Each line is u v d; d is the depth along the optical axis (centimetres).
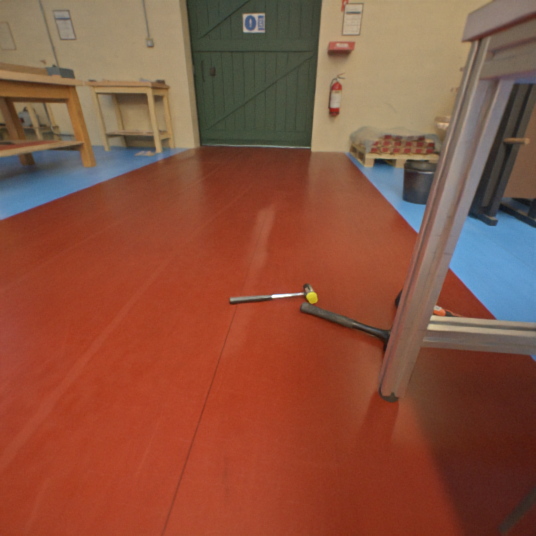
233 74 445.9
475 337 57.1
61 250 136.3
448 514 49.6
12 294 104.6
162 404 67.0
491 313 98.6
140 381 72.5
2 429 61.4
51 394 69.0
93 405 66.6
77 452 57.6
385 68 394.5
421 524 48.3
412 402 68.4
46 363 77.1
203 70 446.9
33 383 71.6
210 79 451.7
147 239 148.7
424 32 372.9
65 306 98.8
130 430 61.6
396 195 229.8
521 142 146.2
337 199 217.6
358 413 65.7
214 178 274.4
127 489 52.2
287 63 433.6
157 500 50.8
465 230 165.6
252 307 99.7
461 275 120.8
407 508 50.3
